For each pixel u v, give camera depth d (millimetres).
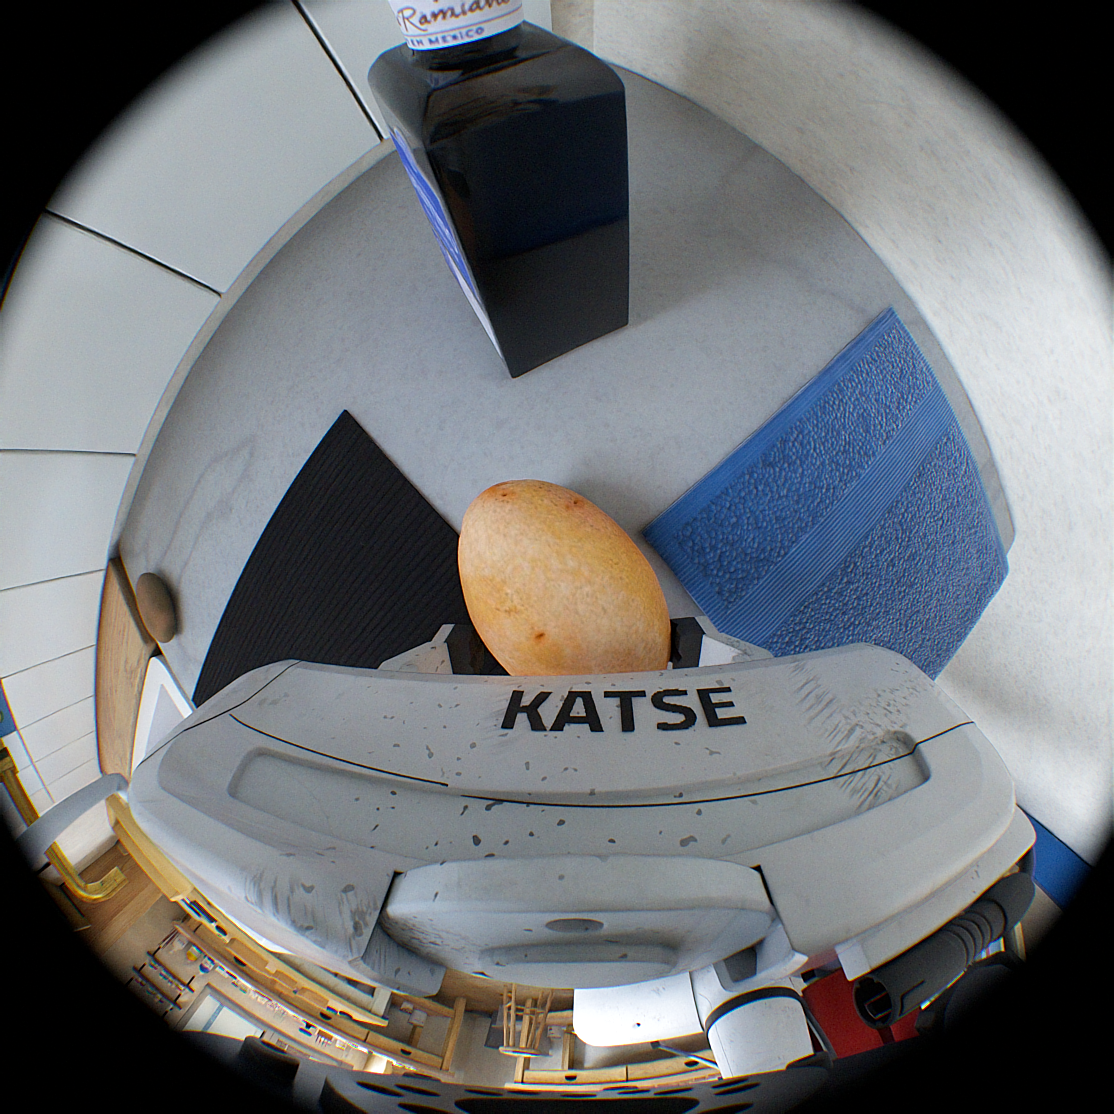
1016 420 107
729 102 108
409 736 66
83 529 134
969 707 284
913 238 100
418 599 169
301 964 533
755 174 131
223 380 164
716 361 151
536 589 103
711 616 158
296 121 74
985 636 221
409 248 150
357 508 166
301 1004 726
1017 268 51
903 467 145
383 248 151
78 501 119
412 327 156
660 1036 178
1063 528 95
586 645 107
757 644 159
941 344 136
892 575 152
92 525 143
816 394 143
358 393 162
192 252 97
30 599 88
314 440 166
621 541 119
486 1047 1249
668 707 73
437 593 168
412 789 55
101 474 132
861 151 80
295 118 72
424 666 114
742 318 147
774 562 156
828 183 118
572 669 109
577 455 160
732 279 145
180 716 276
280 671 83
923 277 115
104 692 212
